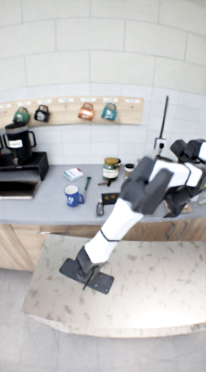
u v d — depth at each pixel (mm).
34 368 690
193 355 756
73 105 999
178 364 720
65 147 1206
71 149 1220
